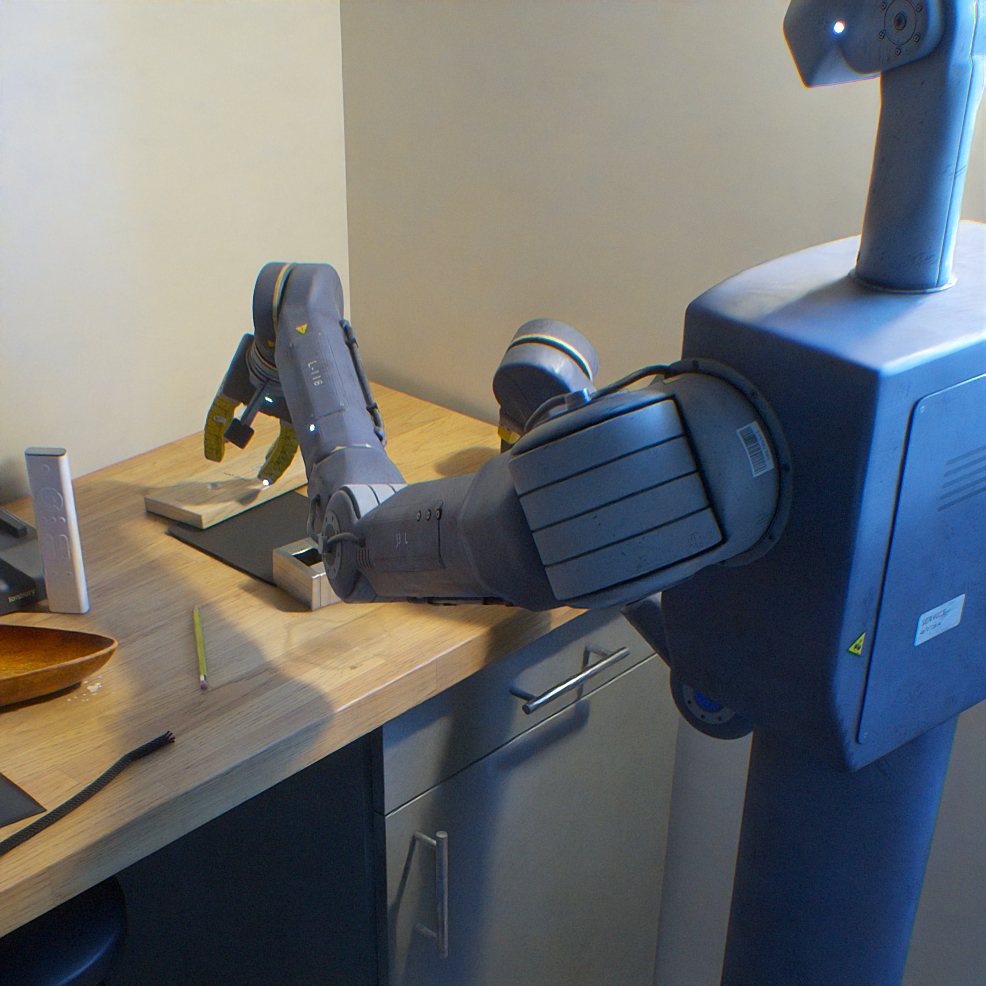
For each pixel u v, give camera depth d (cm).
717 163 172.3
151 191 190.8
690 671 122.7
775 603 109.3
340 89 204.7
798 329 101.8
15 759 148.8
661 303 185.1
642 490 99.5
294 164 204.3
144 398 202.5
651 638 160.0
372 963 184.5
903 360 97.6
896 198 105.2
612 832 207.8
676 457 100.5
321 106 203.6
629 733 200.8
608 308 190.7
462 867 186.0
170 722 153.4
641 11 170.7
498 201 195.2
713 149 171.9
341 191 211.6
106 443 201.1
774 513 106.3
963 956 195.1
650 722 203.4
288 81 198.4
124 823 140.7
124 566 178.9
